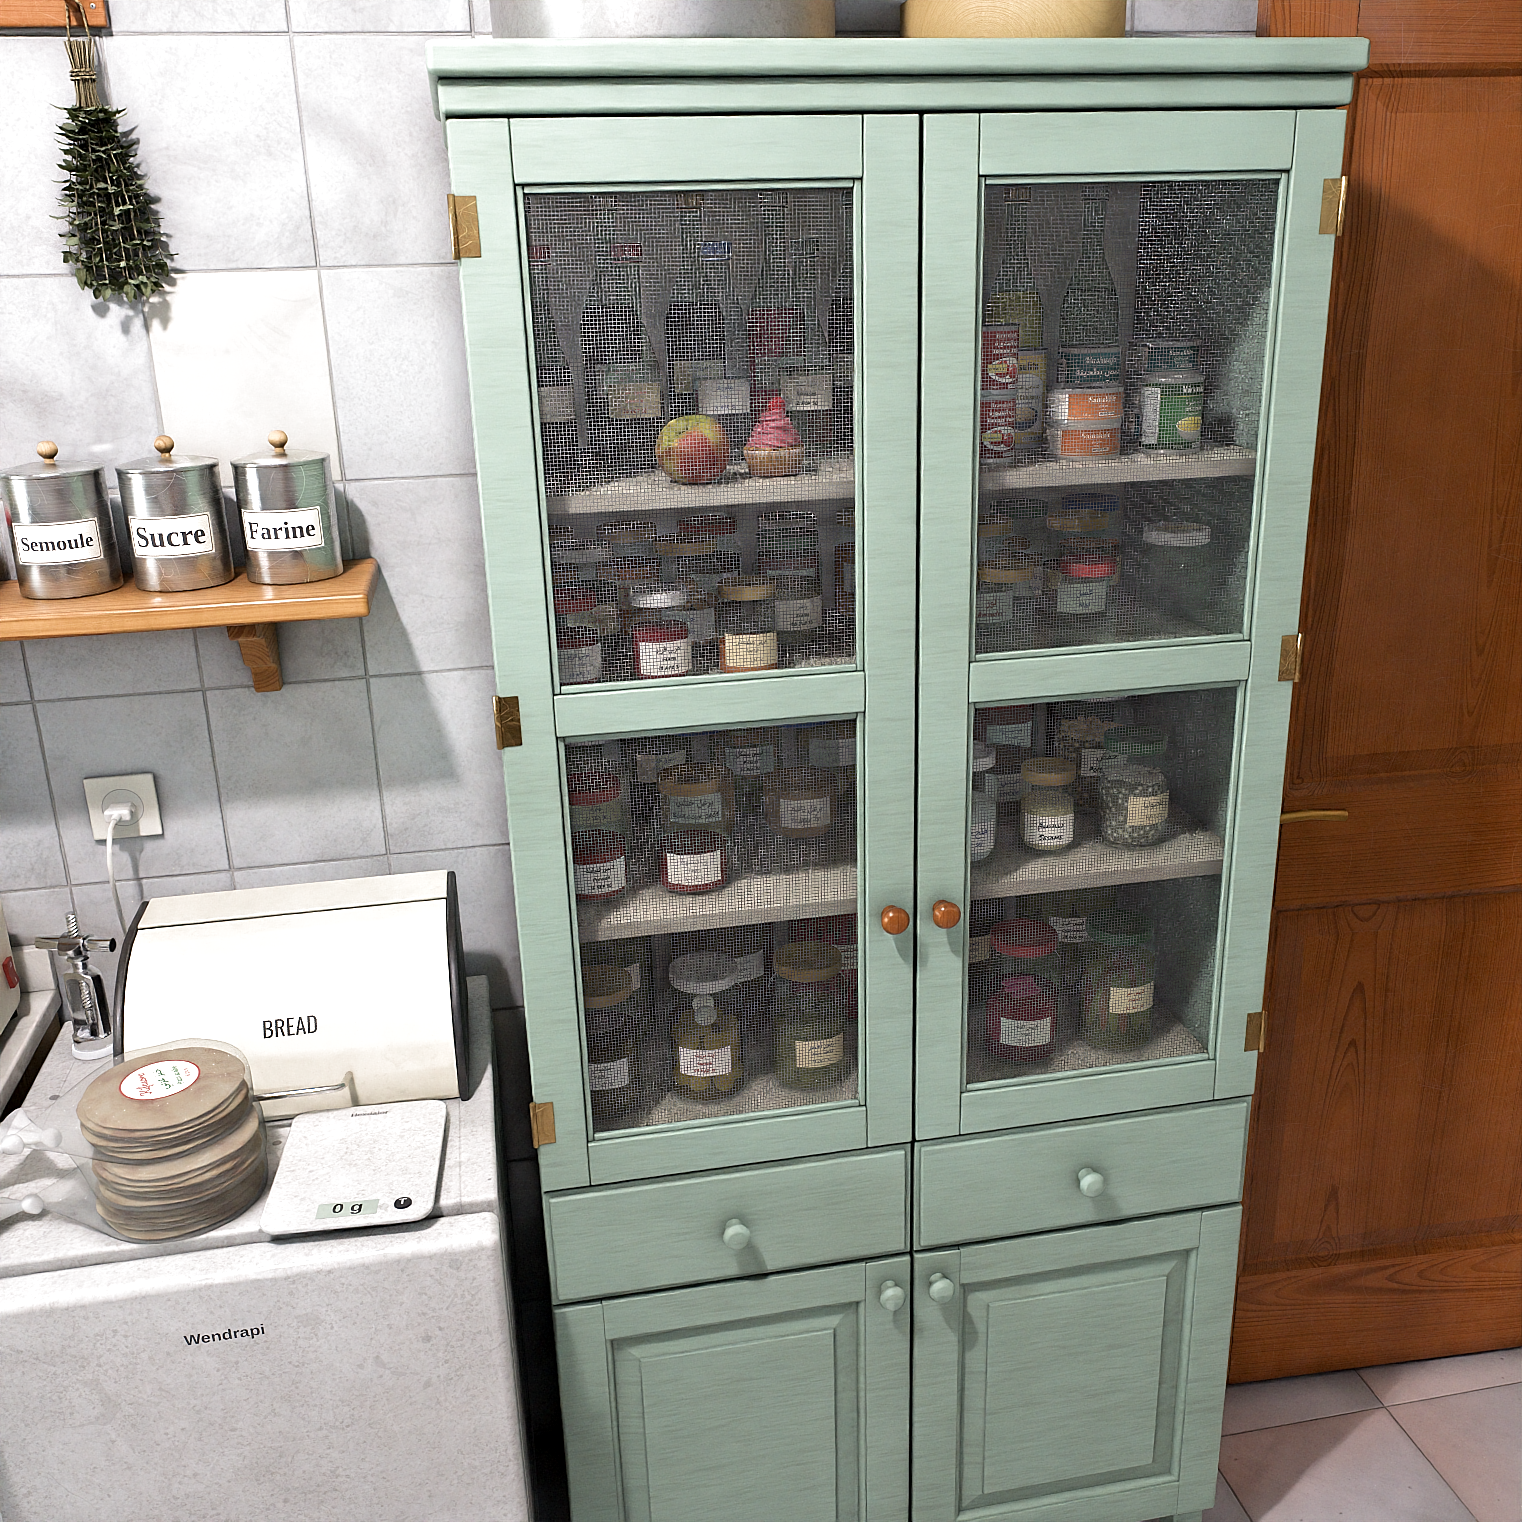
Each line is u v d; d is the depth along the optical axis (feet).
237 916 5.776
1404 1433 7.532
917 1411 6.140
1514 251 6.090
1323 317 4.964
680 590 4.874
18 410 5.637
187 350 5.685
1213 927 5.707
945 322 4.722
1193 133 4.685
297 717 6.218
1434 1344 7.965
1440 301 6.114
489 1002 6.346
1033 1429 6.303
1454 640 6.627
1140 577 5.179
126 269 5.426
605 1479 5.936
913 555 4.950
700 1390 5.893
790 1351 5.918
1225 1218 6.132
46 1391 4.674
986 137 4.566
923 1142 5.735
